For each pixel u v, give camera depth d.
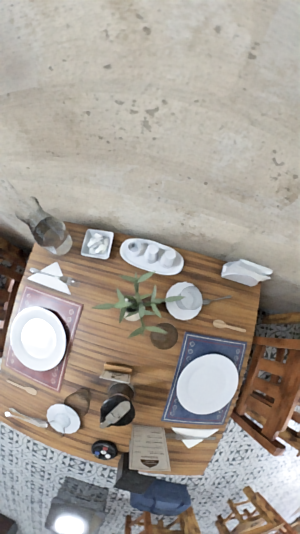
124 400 0.388
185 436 0.476
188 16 0.068
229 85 0.147
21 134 0.292
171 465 0.446
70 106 0.227
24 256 1.369
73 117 0.250
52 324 0.547
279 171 0.244
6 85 0.168
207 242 0.581
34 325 0.550
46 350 0.533
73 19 0.076
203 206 0.418
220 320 0.570
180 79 0.160
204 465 0.441
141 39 0.111
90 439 0.472
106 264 0.612
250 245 0.514
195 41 0.101
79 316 0.569
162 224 0.555
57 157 0.361
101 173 0.394
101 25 0.090
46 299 0.578
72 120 0.257
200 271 0.611
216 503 0.836
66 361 0.534
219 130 0.221
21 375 0.518
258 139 0.208
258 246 0.503
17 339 0.530
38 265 0.608
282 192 0.284
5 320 0.698
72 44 0.117
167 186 0.387
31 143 0.319
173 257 0.539
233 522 0.662
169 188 0.392
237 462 0.993
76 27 0.090
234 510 0.650
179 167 0.324
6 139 0.305
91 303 0.583
